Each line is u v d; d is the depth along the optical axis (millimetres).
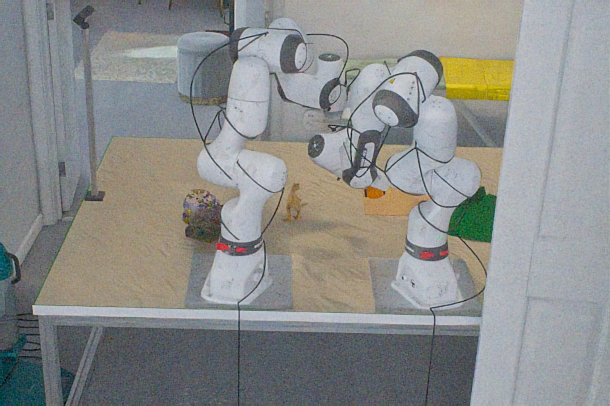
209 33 6400
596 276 2357
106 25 8007
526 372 2495
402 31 4285
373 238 3095
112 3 8685
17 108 4234
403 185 2654
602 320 2415
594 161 2240
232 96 2578
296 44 2588
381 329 2713
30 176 4477
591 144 2224
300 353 3767
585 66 2150
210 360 3702
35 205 4579
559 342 2447
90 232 3062
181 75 6306
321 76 2986
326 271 2888
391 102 2361
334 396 3524
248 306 2679
